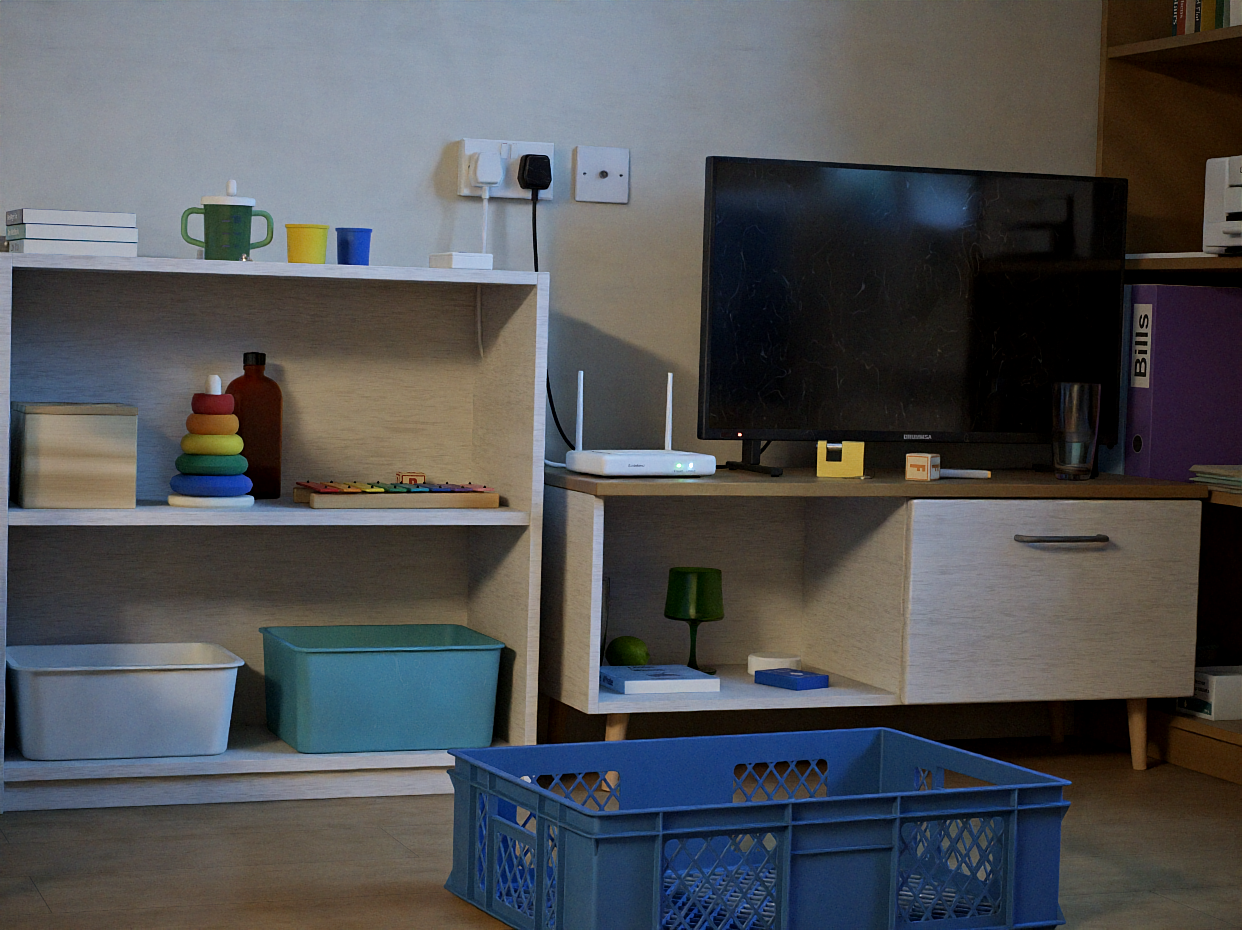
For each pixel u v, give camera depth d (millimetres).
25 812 3350
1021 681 3777
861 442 3783
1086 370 4007
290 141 3742
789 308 3819
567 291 3909
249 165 3722
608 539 3922
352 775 3516
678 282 3973
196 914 2814
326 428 3755
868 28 4062
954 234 3910
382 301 3773
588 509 3560
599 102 3908
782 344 3818
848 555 3888
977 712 4188
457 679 3569
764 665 3859
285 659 3558
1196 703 3971
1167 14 4211
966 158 4138
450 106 3825
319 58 3749
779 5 4005
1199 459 4073
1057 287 3979
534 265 3844
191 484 3474
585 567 3570
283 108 3735
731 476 3731
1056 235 3973
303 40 3739
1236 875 3179
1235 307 4080
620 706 3574
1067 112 4199
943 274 3907
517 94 3861
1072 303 3991
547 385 3858
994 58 4145
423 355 3800
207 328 3683
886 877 2748
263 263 3414
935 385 3914
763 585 4020
